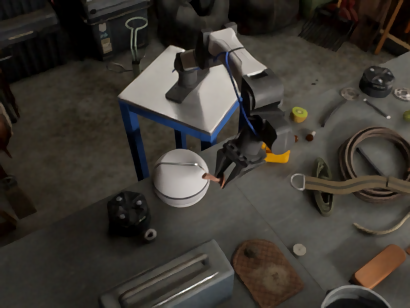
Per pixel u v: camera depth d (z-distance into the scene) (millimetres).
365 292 787
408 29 2923
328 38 3236
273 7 3030
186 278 787
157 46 3210
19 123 2661
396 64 1473
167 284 780
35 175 2364
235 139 933
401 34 3120
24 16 2696
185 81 1326
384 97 1353
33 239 1024
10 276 957
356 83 1405
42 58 2931
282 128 793
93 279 949
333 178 1132
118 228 1008
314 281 934
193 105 1299
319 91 2804
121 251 997
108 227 1043
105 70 3019
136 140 1486
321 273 946
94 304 909
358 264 958
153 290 773
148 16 3521
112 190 2280
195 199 1023
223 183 919
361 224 1031
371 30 3053
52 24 2771
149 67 1438
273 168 1161
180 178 985
